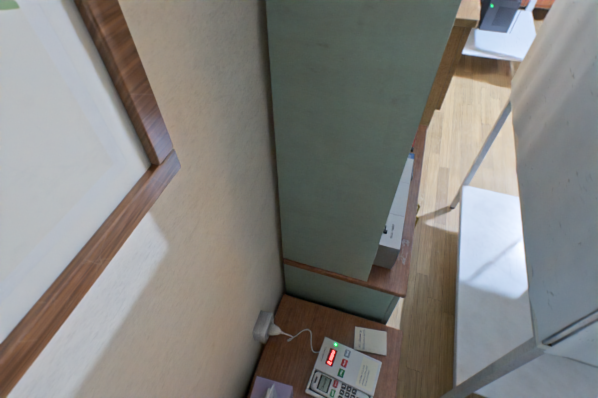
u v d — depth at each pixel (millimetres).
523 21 3258
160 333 489
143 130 323
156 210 409
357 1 489
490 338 1472
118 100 297
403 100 579
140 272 408
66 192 269
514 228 1821
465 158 2467
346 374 1081
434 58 515
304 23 533
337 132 670
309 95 627
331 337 1178
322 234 948
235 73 522
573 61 1047
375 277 1078
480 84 3041
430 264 1938
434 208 2184
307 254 1053
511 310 1548
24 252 248
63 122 252
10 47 210
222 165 553
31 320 259
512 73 3149
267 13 539
